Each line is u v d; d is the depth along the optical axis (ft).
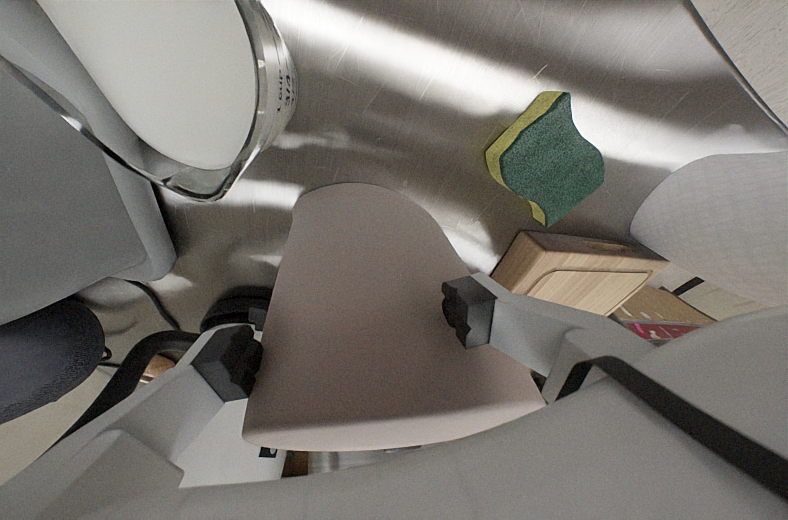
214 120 0.254
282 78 0.238
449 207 0.623
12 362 0.571
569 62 0.386
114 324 0.876
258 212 0.573
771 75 2.735
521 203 0.634
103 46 0.183
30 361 0.587
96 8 0.168
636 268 0.729
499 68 0.397
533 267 0.644
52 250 0.283
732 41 2.402
